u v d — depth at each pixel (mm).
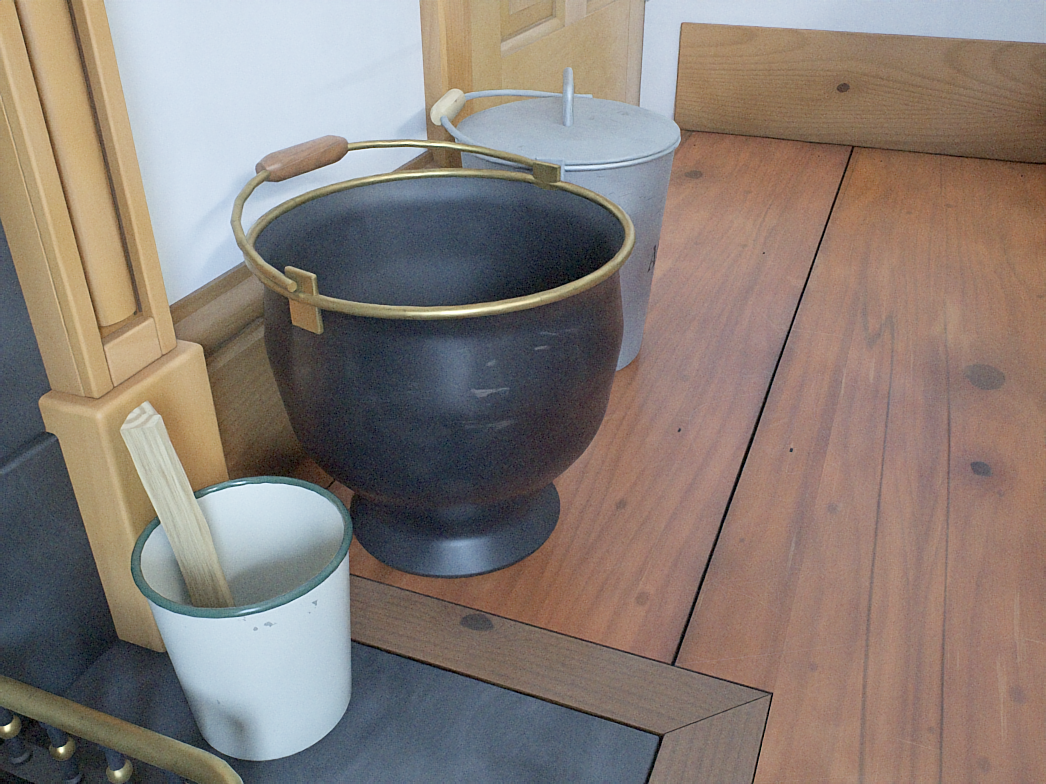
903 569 629
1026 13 1301
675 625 587
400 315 480
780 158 1413
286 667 467
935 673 552
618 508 689
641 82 1543
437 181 678
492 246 700
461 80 881
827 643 573
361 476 557
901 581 619
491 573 629
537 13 1105
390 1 782
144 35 542
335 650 492
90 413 485
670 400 818
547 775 494
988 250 1100
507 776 494
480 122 792
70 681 545
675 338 917
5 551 485
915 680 548
